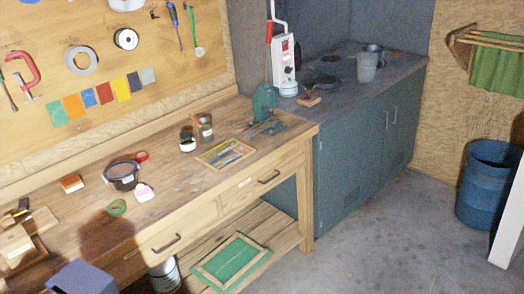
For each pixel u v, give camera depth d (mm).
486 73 2285
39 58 1582
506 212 2083
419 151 2949
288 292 2251
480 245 2398
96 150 1887
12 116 1590
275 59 2032
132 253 1487
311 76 2491
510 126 2397
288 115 2101
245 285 2124
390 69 2465
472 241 2429
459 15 2333
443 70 2547
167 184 1697
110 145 1927
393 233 2543
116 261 1450
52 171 1779
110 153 1943
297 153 1977
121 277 1493
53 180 1797
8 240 1333
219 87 2287
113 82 1824
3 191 1668
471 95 2486
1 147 1603
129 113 1958
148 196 1619
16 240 1330
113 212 1544
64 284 894
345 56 2714
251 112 2167
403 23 2599
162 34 1905
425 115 2782
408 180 2963
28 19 1509
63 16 1586
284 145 1864
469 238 2451
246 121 2089
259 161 1780
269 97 1876
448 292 2155
